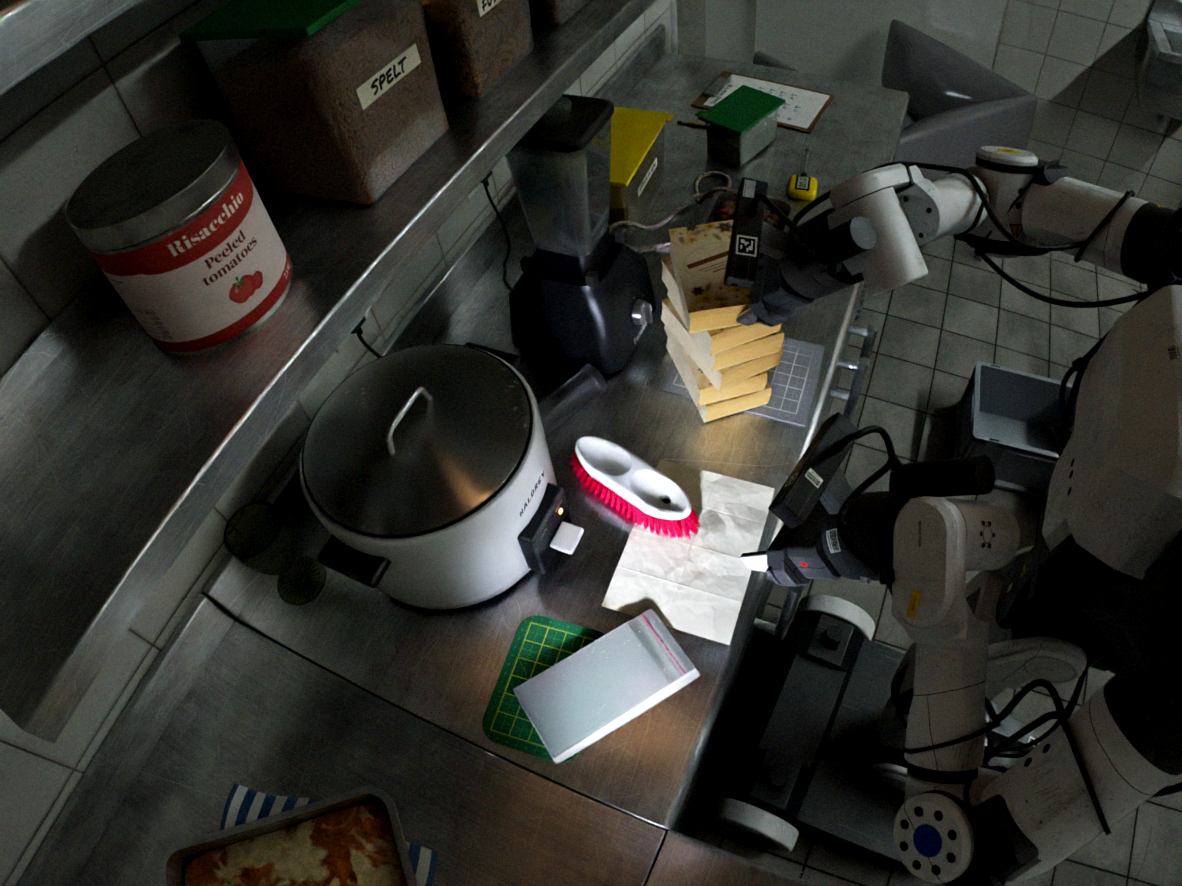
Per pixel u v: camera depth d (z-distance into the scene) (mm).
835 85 1712
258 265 589
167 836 821
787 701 1544
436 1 734
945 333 2368
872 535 641
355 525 816
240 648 976
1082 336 2308
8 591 478
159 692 884
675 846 782
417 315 1220
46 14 302
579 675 900
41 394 604
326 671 946
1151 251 607
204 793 855
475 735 881
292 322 613
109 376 604
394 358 961
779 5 2548
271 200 737
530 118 818
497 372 927
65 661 441
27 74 306
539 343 1194
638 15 996
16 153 539
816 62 2681
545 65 851
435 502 819
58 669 437
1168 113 2164
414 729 891
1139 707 414
